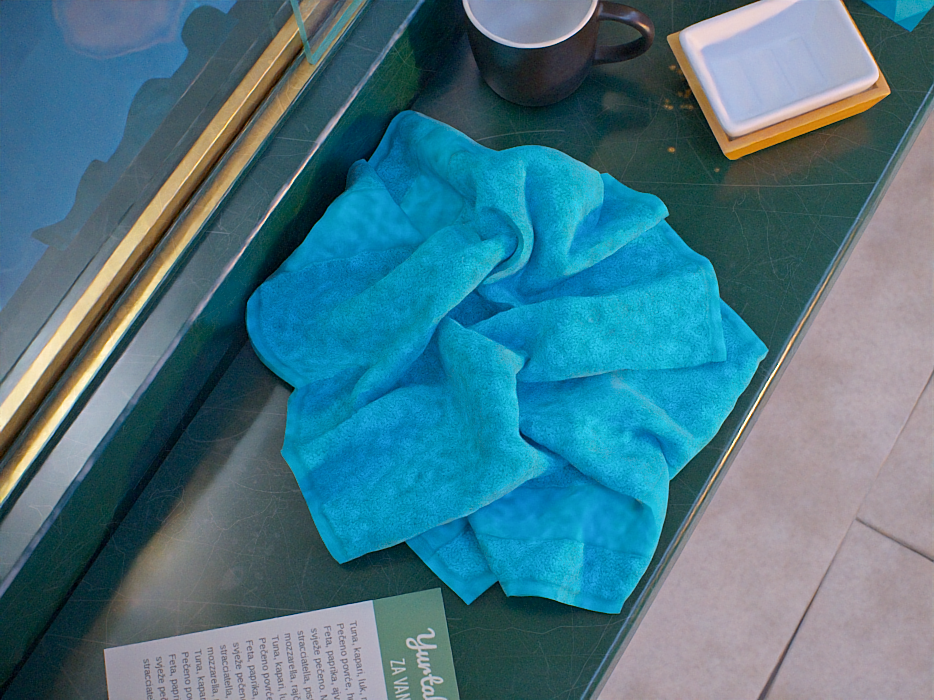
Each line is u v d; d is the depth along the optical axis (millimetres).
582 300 1114
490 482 1067
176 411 1115
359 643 1073
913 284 2308
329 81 1143
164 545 1100
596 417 1093
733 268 1177
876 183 1203
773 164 1209
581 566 1078
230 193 1106
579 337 1112
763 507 2185
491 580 1086
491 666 1069
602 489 1090
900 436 2228
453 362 1103
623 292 1125
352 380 1134
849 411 2236
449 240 1127
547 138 1217
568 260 1140
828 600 2142
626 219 1157
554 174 1136
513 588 1062
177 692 1060
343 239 1141
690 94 1231
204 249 1094
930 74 1238
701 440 1109
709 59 1211
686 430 1110
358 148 1186
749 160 1210
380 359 1114
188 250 1090
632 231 1155
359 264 1155
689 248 1177
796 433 2224
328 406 1131
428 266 1113
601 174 1198
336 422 1119
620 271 1171
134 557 1096
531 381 1123
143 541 1101
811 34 1223
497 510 1094
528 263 1157
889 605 2139
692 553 2161
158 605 1084
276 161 1119
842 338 2277
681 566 2155
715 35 1202
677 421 1114
